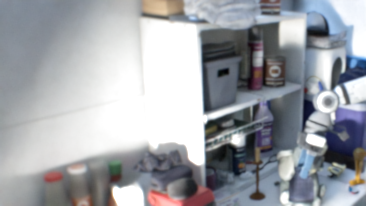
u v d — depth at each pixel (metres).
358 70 1.851
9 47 1.150
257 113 1.869
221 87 1.499
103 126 1.428
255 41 1.684
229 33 1.808
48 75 1.248
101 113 1.412
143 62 1.491
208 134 1.539
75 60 1.304
